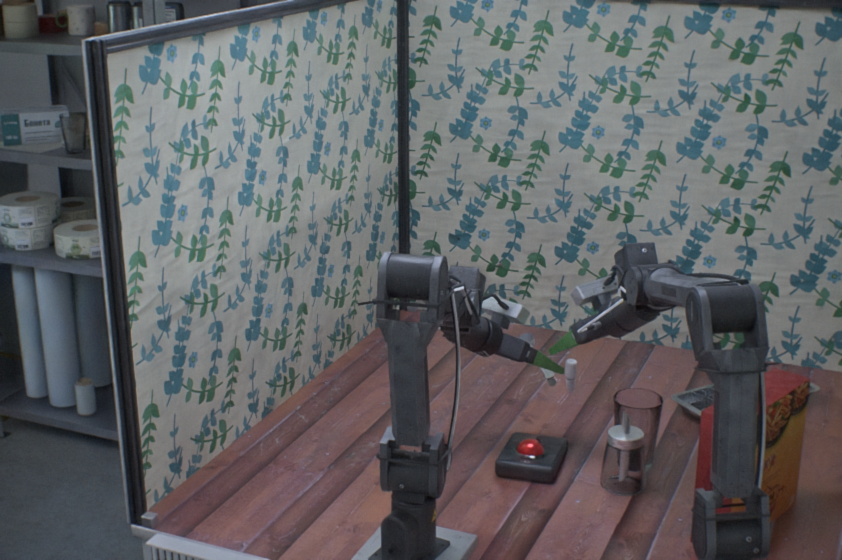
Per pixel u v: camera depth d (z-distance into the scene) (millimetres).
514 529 1736
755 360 1393
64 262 3633
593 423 2075
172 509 1793
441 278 1500
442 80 2441
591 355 2372
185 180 1777
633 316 1767
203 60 1781
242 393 2019
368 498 1825
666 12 2215
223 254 1905
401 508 1604
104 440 3965
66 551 3301
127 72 1611
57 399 3908
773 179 2228
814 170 2192
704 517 1421
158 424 1790
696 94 2239
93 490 3637
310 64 2099
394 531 1590
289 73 2033
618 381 2248
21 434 4007
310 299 2215
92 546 3327
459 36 2397
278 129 2022
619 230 2384
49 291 3782
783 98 2176
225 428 1979
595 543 1697
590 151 2358
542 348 2409
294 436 2031
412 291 1505
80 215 3934
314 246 2203
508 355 1874
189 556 1679
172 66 1708
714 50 2201
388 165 2475
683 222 2325
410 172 2535
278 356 2124
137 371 1721
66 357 3867
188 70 1747
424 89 2464
